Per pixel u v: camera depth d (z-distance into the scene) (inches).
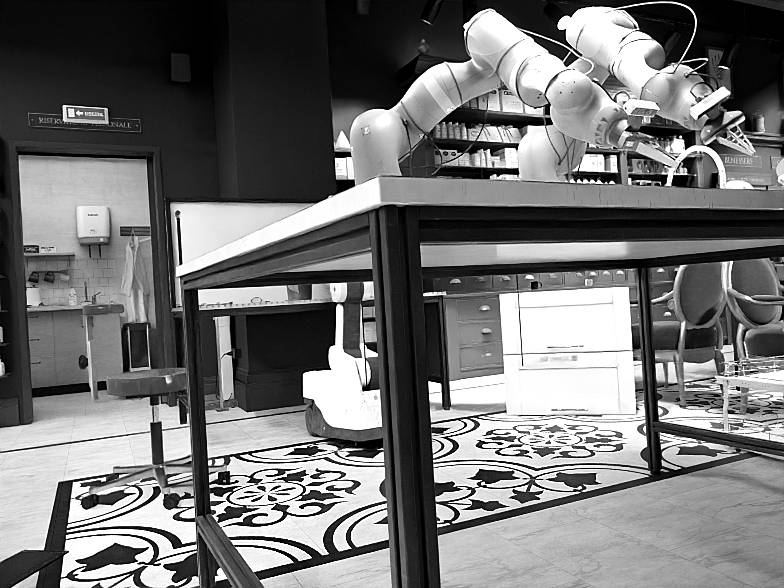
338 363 143.24
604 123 56.26
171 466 108.40
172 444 145.79
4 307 184.28
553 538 77.86
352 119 233.18
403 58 243.07
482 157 242.96
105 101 197.57
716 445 116.27
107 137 197.49
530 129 252.35
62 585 72.89
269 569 73.83
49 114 190.48
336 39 231.46
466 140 235.78
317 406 138.23
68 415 197.84
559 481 100.49
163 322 204.77
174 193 205.53
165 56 205.66
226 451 135.42
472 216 26.60
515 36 64.95
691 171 294.32
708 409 148.44
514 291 233.91
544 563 70.96
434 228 26.13
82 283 273.31
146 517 95.18
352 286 141.79
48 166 269.39
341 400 131.74
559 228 28.83
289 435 147.86
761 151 332.36
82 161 275.05
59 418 193.05
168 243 171.13
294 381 189.89
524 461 113.36
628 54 68.75
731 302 140.56
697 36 314.09
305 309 151.69
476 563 72.04
